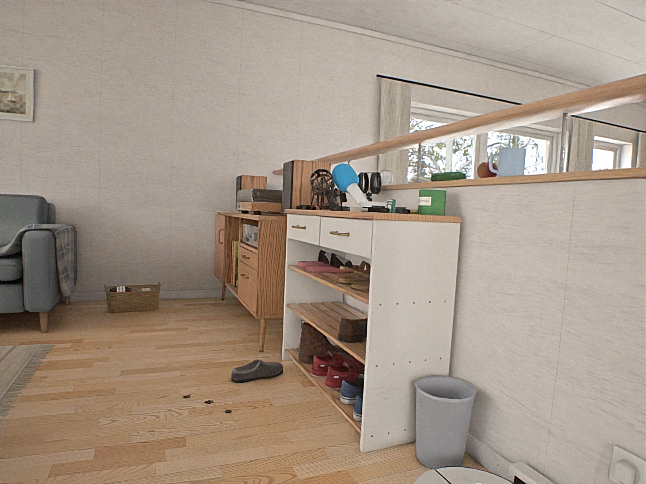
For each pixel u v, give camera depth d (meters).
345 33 3.785
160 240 3.366
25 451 1.234
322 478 1.201
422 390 1.369
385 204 1.494
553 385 1.076
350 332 1.530
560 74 4.715
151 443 1.333
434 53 4.159
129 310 2.957
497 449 1.249
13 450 1.233
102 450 1.274
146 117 3.237
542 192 1.117
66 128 3.038
